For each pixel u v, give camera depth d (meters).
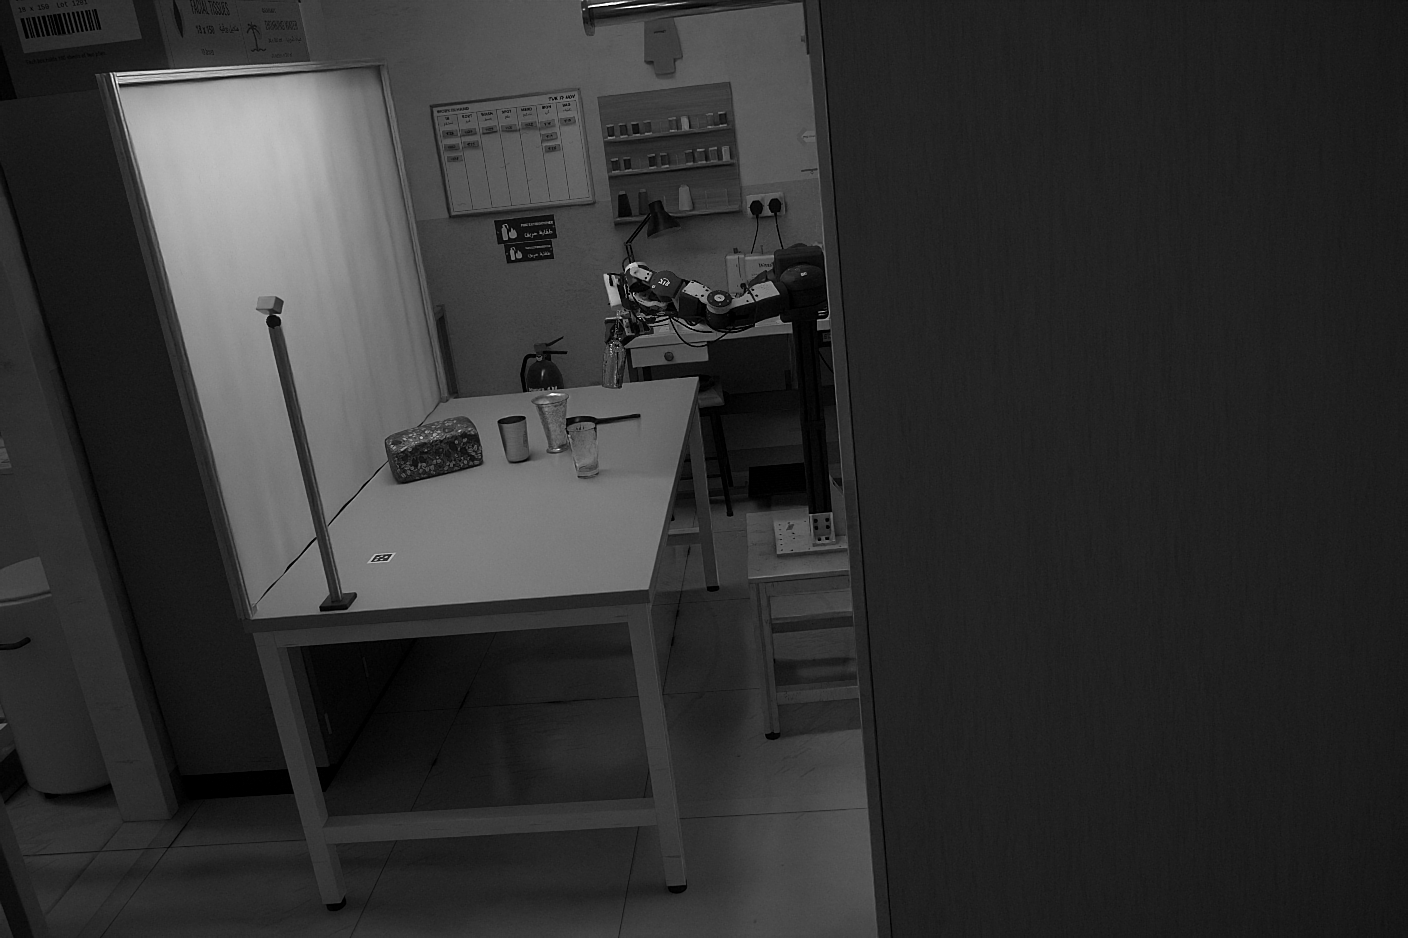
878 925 1.789
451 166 4.881
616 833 2.907
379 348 3.466
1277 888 1.078
